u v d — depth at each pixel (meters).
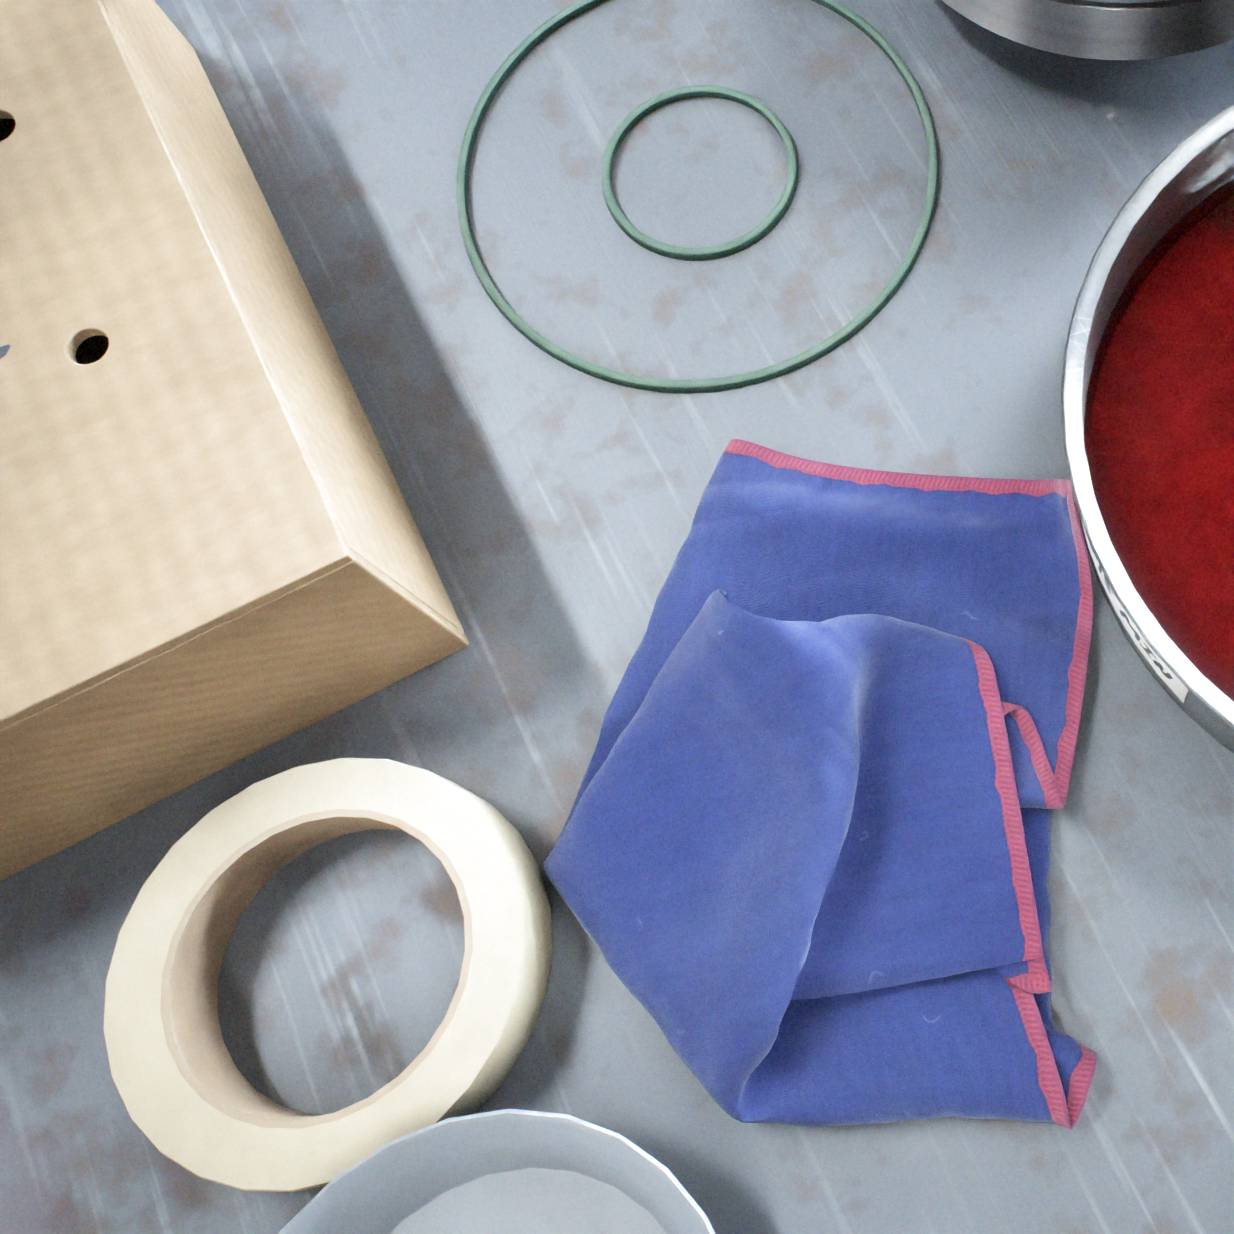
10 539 0.363
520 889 0.393
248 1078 0.402
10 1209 0.392
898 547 0.445
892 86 0.507
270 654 0.384
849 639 0.405
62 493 0.367
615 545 0.451
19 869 0.418
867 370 0.471
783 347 0.474
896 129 0.501
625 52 0.512
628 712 0.428
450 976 0.409
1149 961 0.409
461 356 0.473
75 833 0.417
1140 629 0.389
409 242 0.487
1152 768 0.427
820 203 0.491
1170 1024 0.404
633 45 0.512
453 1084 0.378
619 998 0.407
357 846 0.421
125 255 0.389
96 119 0.402
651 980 0.394
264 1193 0.392
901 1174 0.392
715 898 0.398
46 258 0.388
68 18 0.413
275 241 0.471
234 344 0.380
